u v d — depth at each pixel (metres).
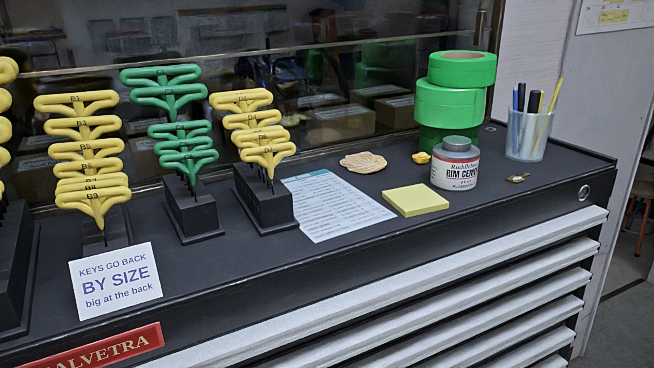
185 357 0.527
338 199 0.720
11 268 0.478
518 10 1.268
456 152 0.720
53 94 0.588
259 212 0.622
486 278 0.762
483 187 0.749
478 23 0.945
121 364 0.504
